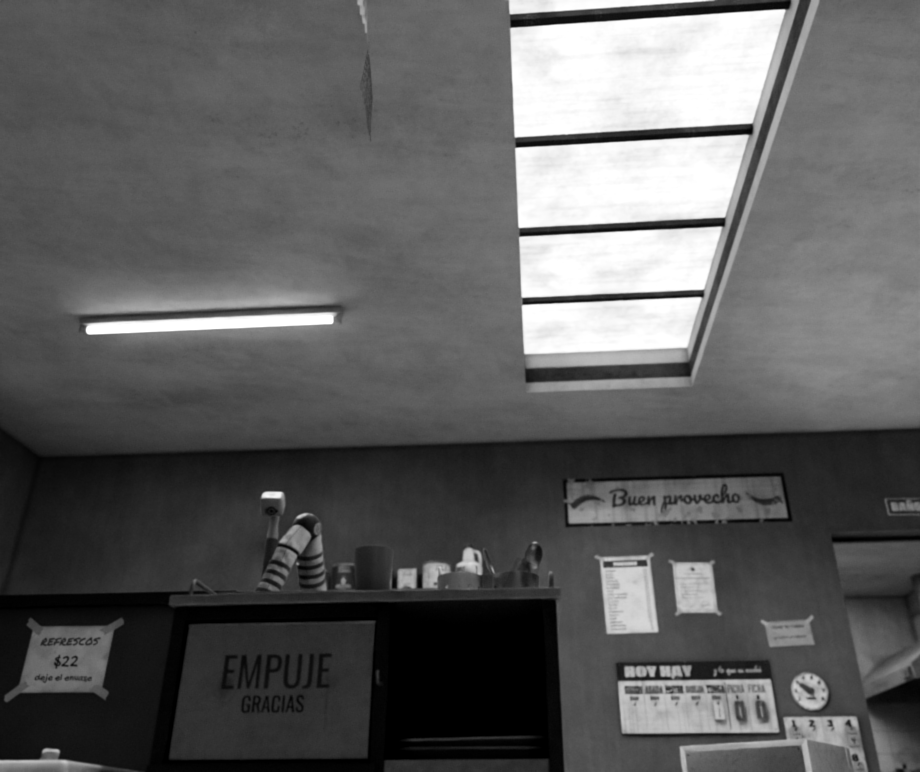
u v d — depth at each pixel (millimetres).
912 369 4347
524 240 3794
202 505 5118
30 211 3237
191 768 1383
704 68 2939
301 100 2745
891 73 2648
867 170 3037
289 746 1410
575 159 3337
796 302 3796
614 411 4782
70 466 5318
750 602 4586
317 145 2926
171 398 4637
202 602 1518
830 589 4584
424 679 1875
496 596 1481
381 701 1424
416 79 2669
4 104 2760
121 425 4945
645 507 4888
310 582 3021
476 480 5052
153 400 4658
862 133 2876
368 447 5214
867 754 4191
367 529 4961
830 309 3847
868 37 2528
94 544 5054
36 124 2838
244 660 1483
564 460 5068
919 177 3070
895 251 3462
